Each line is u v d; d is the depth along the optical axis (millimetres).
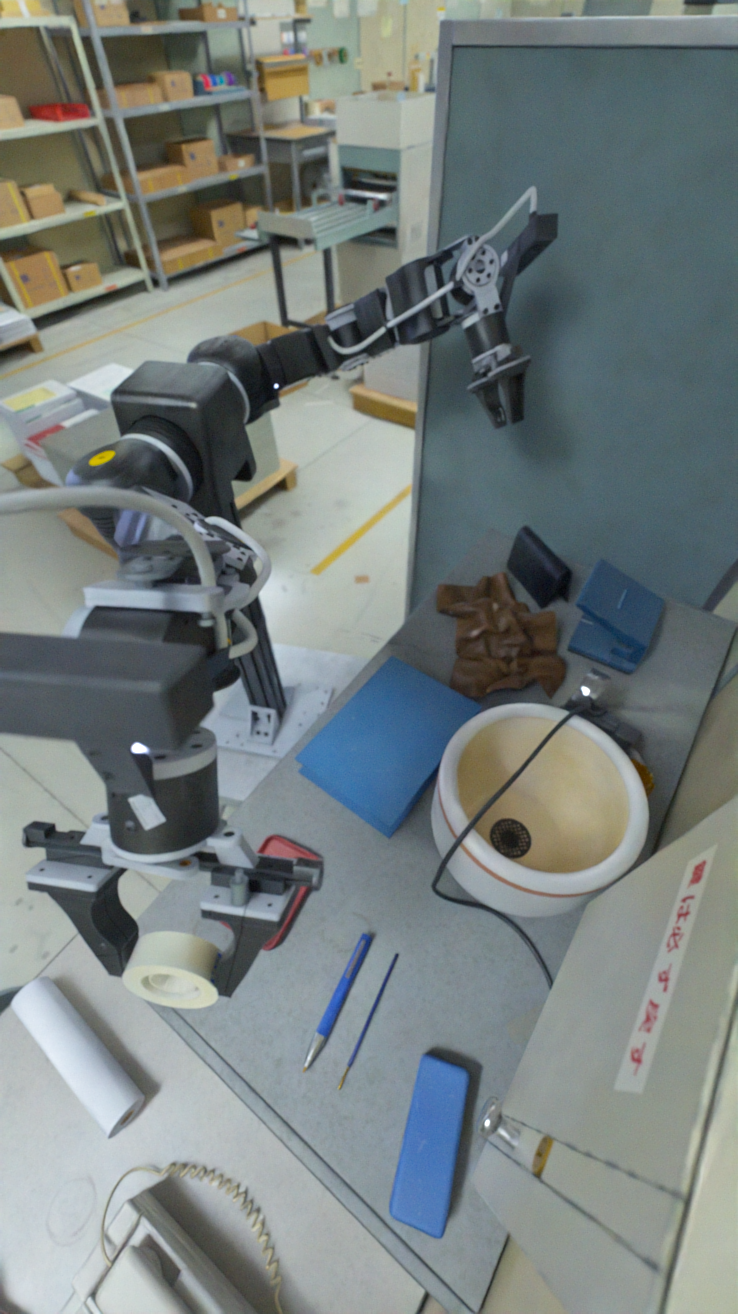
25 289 3831
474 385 777
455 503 1207
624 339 804
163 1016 513
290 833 624
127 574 230
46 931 1385
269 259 5040
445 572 1380
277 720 1179
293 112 5271
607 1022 269
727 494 864
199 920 566
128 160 3851
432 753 645
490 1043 495
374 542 2364
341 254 3529
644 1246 152
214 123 4712
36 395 2475
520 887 435
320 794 654
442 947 546
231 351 707
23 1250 553
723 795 501
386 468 2738
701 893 243
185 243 4684
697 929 228
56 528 2467
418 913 567
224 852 274
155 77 3894
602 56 627
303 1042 498
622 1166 185
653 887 313
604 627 728
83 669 161
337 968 536
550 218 635
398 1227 422
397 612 2089
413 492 1253
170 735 160
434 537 1319
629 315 780
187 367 635
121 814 250
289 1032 503
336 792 653
